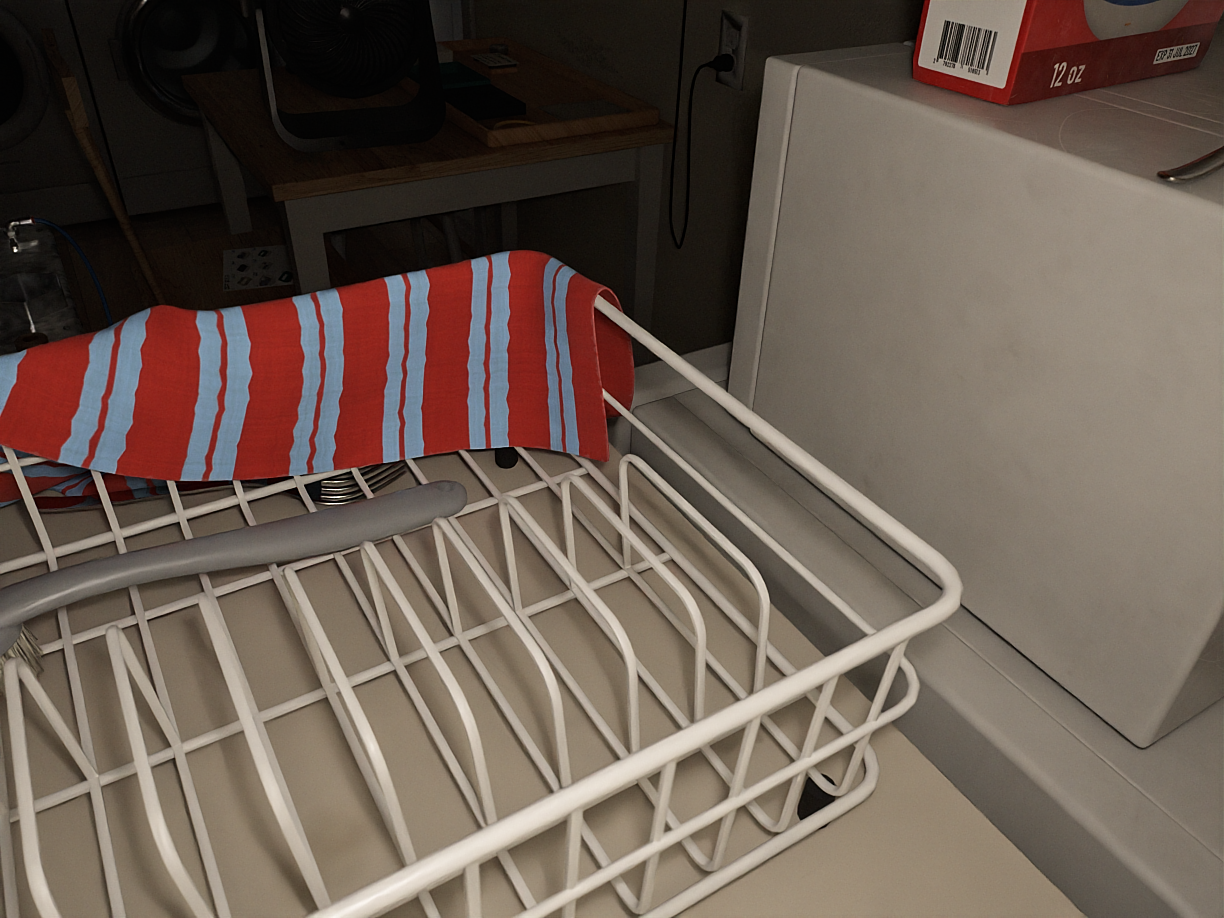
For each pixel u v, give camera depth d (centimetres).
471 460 53.0
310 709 41.3
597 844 33.9
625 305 198.5
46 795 37.4
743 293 64.8
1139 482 42.5
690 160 177.1
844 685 43.4
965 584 53.8
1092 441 44.0
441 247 311.1
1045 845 47.6
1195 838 44.3
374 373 49.6
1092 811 45.2
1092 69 50.0
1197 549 41.0
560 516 52.9
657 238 194.8
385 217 158.9
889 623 55.2
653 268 192.6
